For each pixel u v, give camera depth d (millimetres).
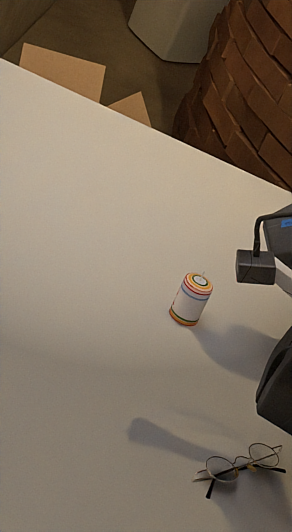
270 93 3710
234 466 1584
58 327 1724
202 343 1813
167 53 4793
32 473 1476
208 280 1842
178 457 1591
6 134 2110
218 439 1648
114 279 1868
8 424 1530
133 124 2304
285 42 3688
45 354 1666
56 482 1478
